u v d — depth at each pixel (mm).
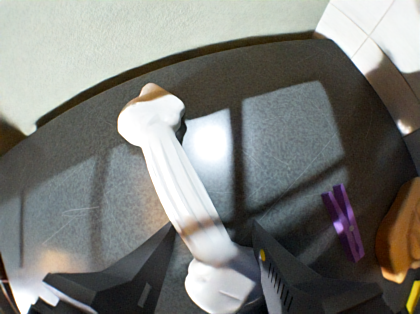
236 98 158
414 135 143
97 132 140
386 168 142
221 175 133
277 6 178
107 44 144
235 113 152
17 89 109
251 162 138
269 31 221
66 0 77
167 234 91
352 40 185
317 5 185
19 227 98
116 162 132
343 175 137
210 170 134
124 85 159
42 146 132
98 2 98
